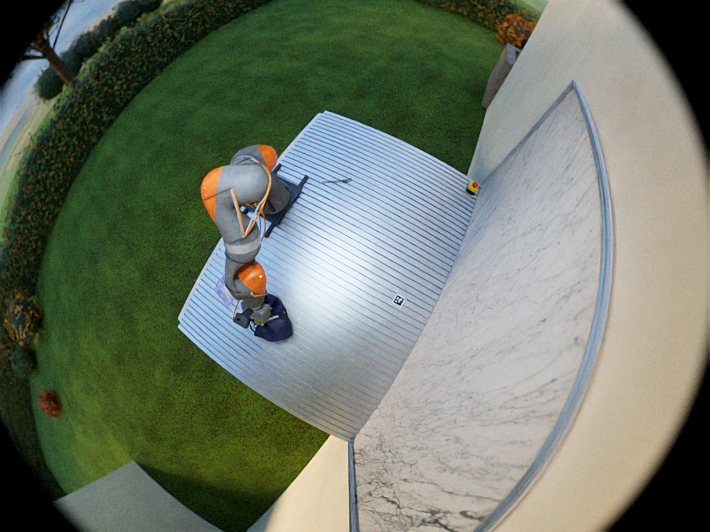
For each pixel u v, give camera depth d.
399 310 1.214
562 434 0.175
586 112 0.343
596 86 0.311
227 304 1.220
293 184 1.361
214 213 0.635
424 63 2.750
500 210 0.924
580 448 0.139
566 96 0.482
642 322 0.139
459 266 1.156
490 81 2.369
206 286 1.253
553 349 0.318
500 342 0.519
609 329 0.217
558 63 0.593
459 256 1.231
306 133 1.486
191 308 1.223
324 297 1.236
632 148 0.199
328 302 1.230
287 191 1.307
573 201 0.411
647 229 0.164
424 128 2.376
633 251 0.201
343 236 1.310
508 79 1.718
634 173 0.202
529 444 0.228
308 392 1.119
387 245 1.295
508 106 1.475
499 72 1.865
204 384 1.774
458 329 0.810
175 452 1.544
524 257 0.591
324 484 0.977
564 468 0.139
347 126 1.496
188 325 1.200
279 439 1.662
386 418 0.897
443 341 0.877
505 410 0.349
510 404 0.348
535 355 0.363
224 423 1.684
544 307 0.409
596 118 0.344
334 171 1.408
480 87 2.646
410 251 1.286
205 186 0.587
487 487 0.230
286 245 1.302
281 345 1.190
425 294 1.232
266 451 1.624
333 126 1.497
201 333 1.189
